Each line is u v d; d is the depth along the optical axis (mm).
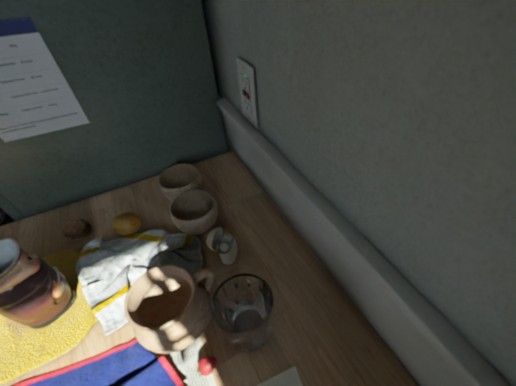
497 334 230
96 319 425
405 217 277
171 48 536
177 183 628
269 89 437
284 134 449
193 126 661
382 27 220
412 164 245
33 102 479
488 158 186
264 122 503
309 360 386
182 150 686
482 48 166
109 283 469
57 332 413
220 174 683
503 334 225
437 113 207
